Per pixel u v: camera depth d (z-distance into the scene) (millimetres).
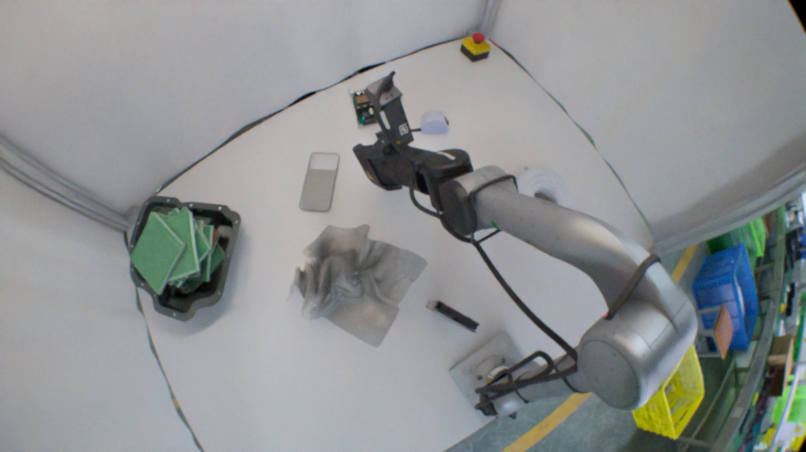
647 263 120
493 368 497
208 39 418
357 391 523
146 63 357
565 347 182
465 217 282
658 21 286
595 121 645
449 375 530
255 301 574
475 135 685
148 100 429
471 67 759
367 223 621
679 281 1419
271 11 446
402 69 753
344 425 501
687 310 104
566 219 170
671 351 98
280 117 709
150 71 378
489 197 261
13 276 171
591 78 567
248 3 395
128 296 540
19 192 219
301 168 662
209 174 665
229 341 548
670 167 466
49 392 164
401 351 546
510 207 229
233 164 671
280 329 558
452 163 330
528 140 683
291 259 600
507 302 570
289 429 496
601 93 565
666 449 1023
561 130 696
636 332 113
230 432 486
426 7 631
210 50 445
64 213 383
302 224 622
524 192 578
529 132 691
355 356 544
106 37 242
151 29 308
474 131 688
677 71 317
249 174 661
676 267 1450
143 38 309
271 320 563
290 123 702
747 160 228
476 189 271
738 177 271
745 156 231
